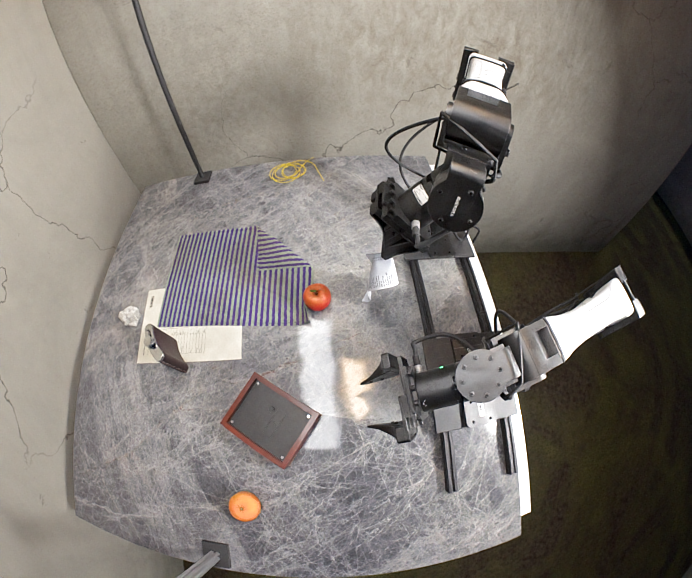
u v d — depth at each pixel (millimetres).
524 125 783
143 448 449
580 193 1070
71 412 522
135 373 534
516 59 555
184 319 603
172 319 603
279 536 378
